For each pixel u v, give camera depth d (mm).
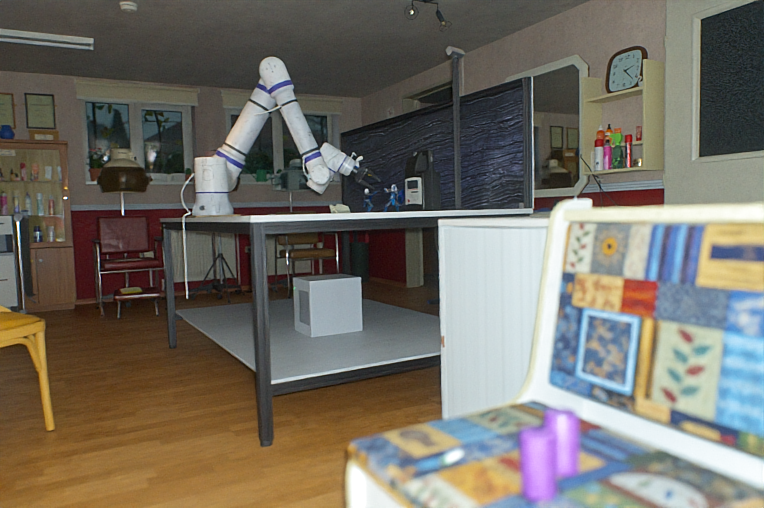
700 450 990
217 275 6261
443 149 3180
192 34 4424
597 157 3743
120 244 5415
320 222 2117
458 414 1671
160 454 2014
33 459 2000
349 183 4197
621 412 1132
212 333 2918
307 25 4285
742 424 813
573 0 3915
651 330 955
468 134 2985
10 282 4136
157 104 6145
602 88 3878
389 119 3602
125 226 5453
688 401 885
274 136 6757
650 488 745
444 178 3188
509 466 821
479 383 1574
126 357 3446
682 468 804
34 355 2183
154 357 3427
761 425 791
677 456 850
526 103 2573
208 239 6202
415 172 2981
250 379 2911
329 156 3054
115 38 4472
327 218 2119
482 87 4990
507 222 1434
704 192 3226
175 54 4951
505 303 1460
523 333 1407
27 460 1993
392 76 5960
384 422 2264
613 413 1149
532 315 1375
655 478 772
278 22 4202
